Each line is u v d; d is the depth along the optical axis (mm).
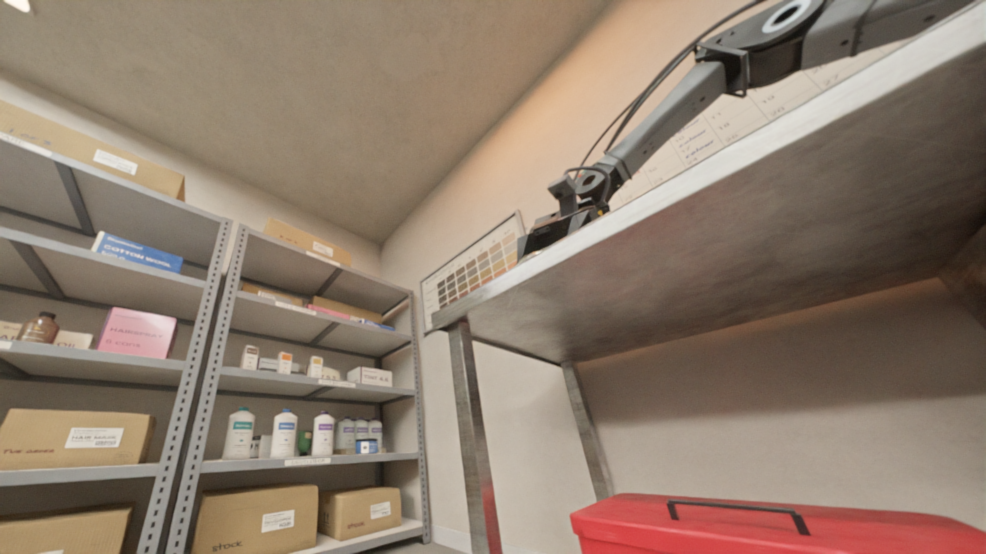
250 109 1397
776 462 600
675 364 757
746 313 608
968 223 366
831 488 545
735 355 675
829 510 398
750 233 368
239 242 1179
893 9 309
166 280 1031
